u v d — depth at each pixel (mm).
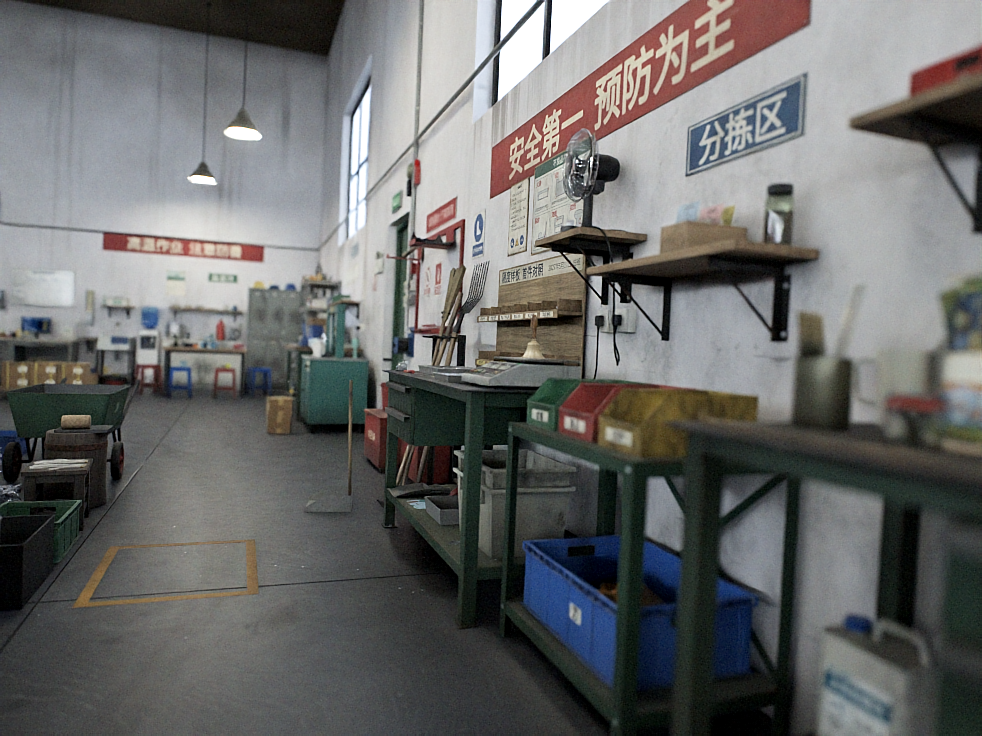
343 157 10324
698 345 2134
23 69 11053
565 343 2943
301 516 3632
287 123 12489
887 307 1511
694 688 1204
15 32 10993
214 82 12039
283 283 12587
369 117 8841
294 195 12586
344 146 10322
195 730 1623
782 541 1780
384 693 1837
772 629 1803
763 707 1824
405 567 2880
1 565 2244
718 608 1722
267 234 12454
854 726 1214
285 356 12212
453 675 1954
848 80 1627
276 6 10854
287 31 11729
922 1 1451
